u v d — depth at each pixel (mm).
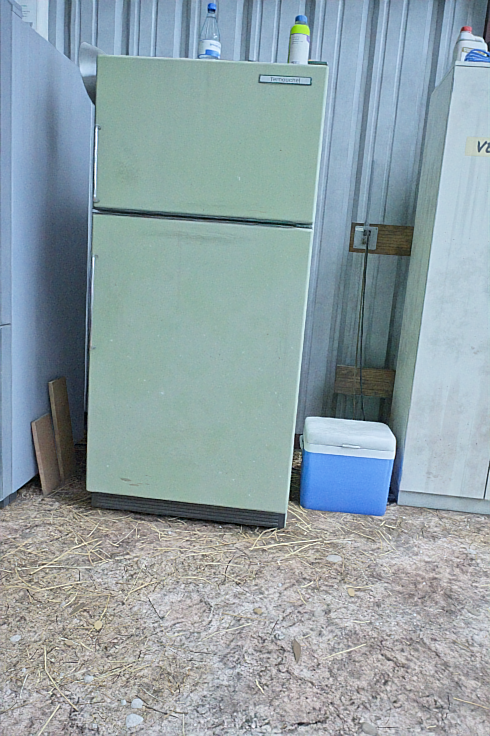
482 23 2729
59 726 1236
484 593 1888
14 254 2060
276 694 1378
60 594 1705
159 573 1858
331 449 2366
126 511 2278
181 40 2902
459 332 2349
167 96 1882
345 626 1659
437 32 2772
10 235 2020
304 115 1852
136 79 1881
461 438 2427
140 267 1993
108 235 1984
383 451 2354
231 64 1845
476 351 2356
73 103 2427
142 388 2073
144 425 2098
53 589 1726
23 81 2006
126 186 1947
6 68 1891
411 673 1485
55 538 2026
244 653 1513
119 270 2002
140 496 2153
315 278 3028
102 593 1726
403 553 2114
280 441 2059
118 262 1998
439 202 2265
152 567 1890
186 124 1892
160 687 1371
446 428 2426
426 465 2463
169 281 1993
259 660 1490
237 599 1750
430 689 1433
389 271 2980
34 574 1796
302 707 1343
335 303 3055
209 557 1981
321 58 2825
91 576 1811
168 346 2035
